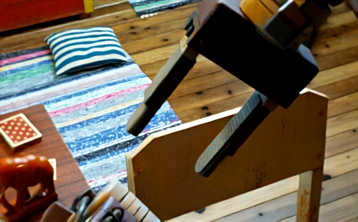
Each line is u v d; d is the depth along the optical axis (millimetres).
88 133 2586
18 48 3085
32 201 1207
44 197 1216
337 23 3234
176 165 1272
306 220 1518
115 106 2720
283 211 2258
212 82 2856
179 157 1267
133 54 3035
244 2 605
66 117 2666
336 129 2598
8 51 3066
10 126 1388
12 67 2952
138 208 677
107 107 2716
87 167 2433
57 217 792
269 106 644
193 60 619
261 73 617
